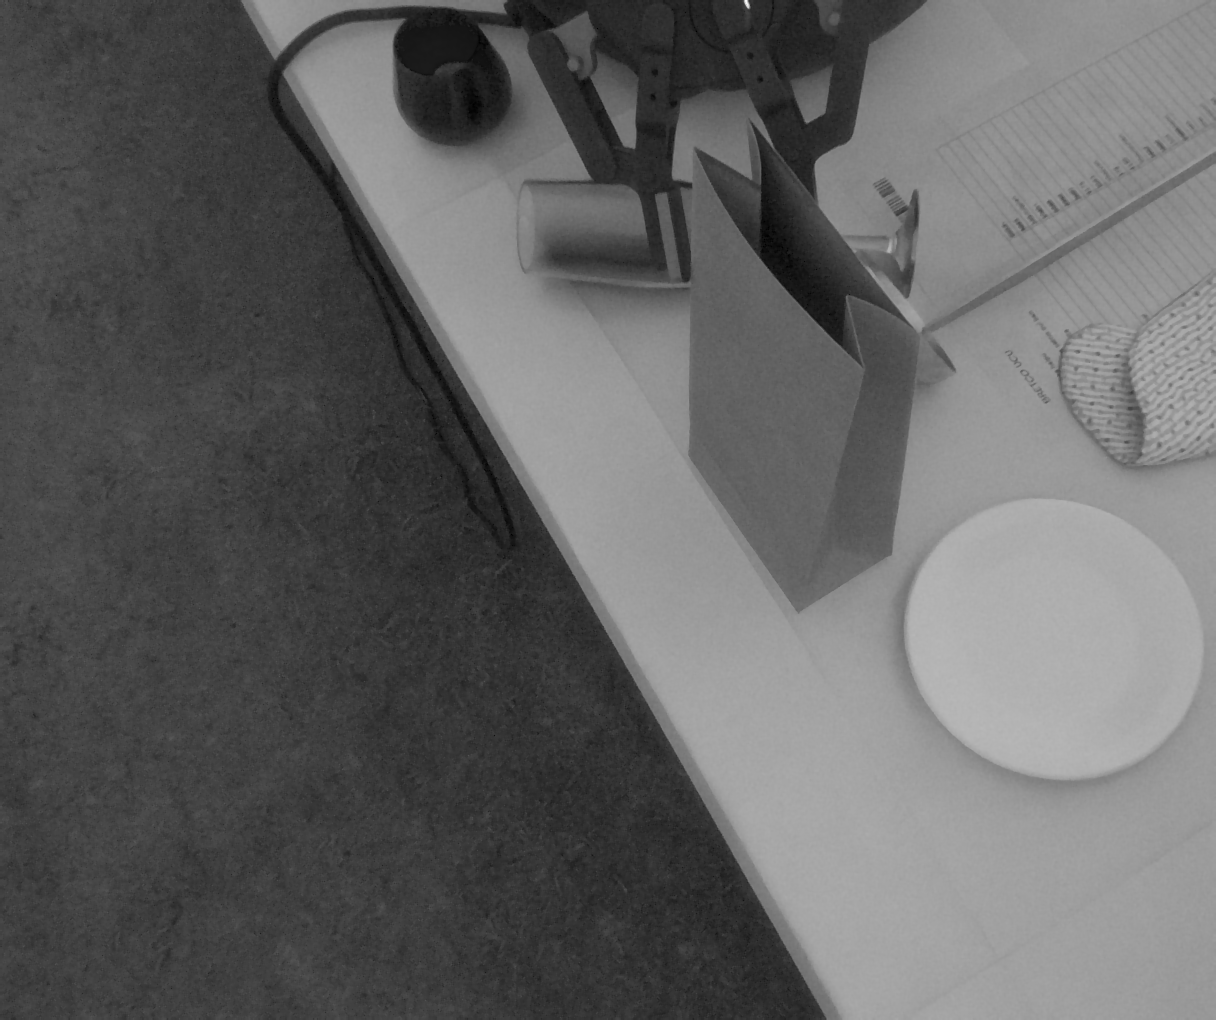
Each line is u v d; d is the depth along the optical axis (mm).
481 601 1454
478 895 1326
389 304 1598
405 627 1448
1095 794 598
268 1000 1314
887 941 580
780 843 598
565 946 1316
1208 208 705
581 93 479
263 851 1368
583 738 1391
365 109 761
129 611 1473
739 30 453
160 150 1700
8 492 1527
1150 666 608
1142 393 645
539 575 1461
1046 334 684
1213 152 683
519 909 1332
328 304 1603
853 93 464
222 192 1671
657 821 1355
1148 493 649
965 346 684
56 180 1686
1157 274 692
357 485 1513
